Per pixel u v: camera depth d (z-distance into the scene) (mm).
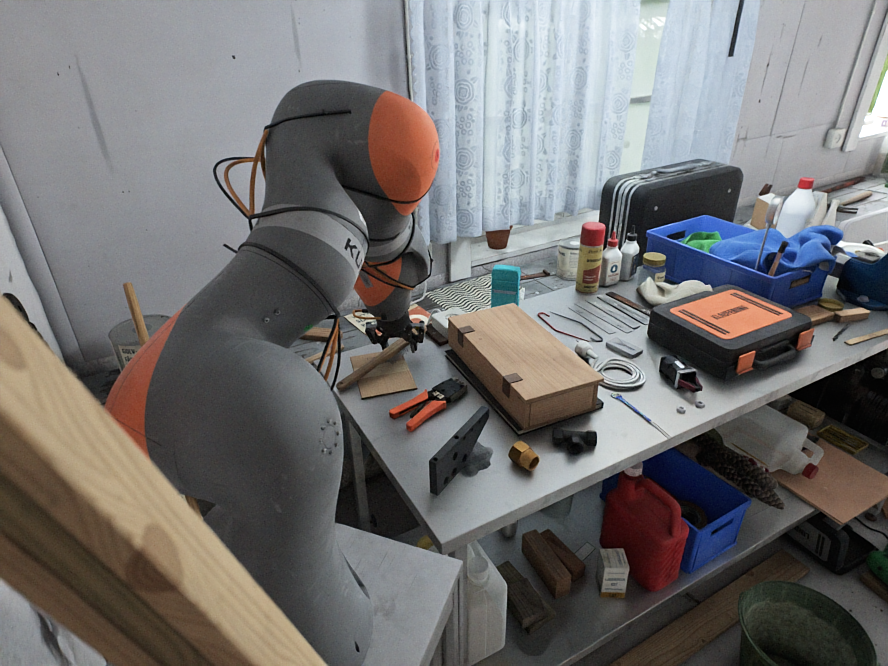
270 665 245
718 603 1840
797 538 1976
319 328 1834
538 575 1620
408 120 767
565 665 1425
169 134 1519
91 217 1514
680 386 1302
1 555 178
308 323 708
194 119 1532
